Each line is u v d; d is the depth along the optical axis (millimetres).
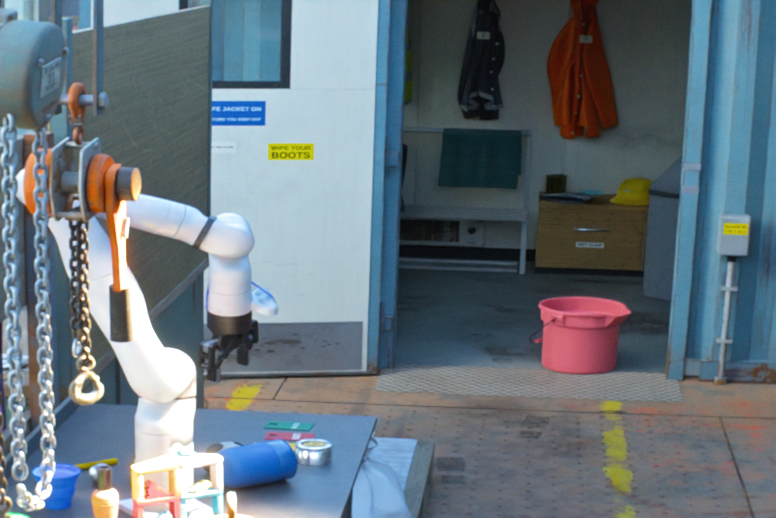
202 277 5262
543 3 8559
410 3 8612
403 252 8938
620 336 7241
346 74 6199
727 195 6361
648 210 7942
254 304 2941
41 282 2138
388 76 6334
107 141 3932
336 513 2918
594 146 8725
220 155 6200
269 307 2929
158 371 2774
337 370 6489
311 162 6263
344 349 6471
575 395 6309
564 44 8525
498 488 5225
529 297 7993
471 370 6622
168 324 4797
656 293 7970
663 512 5017
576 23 8483
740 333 6507
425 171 8827
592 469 5431
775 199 6386
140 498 2654
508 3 8573
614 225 8417
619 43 8580
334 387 6364
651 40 8563
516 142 8530
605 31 8570
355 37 6169
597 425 5931
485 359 6801
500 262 8770
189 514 2708
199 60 4939
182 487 2686
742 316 6490
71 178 2389
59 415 3384
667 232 7866
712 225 6414
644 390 6384
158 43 4392
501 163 8567
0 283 3377
